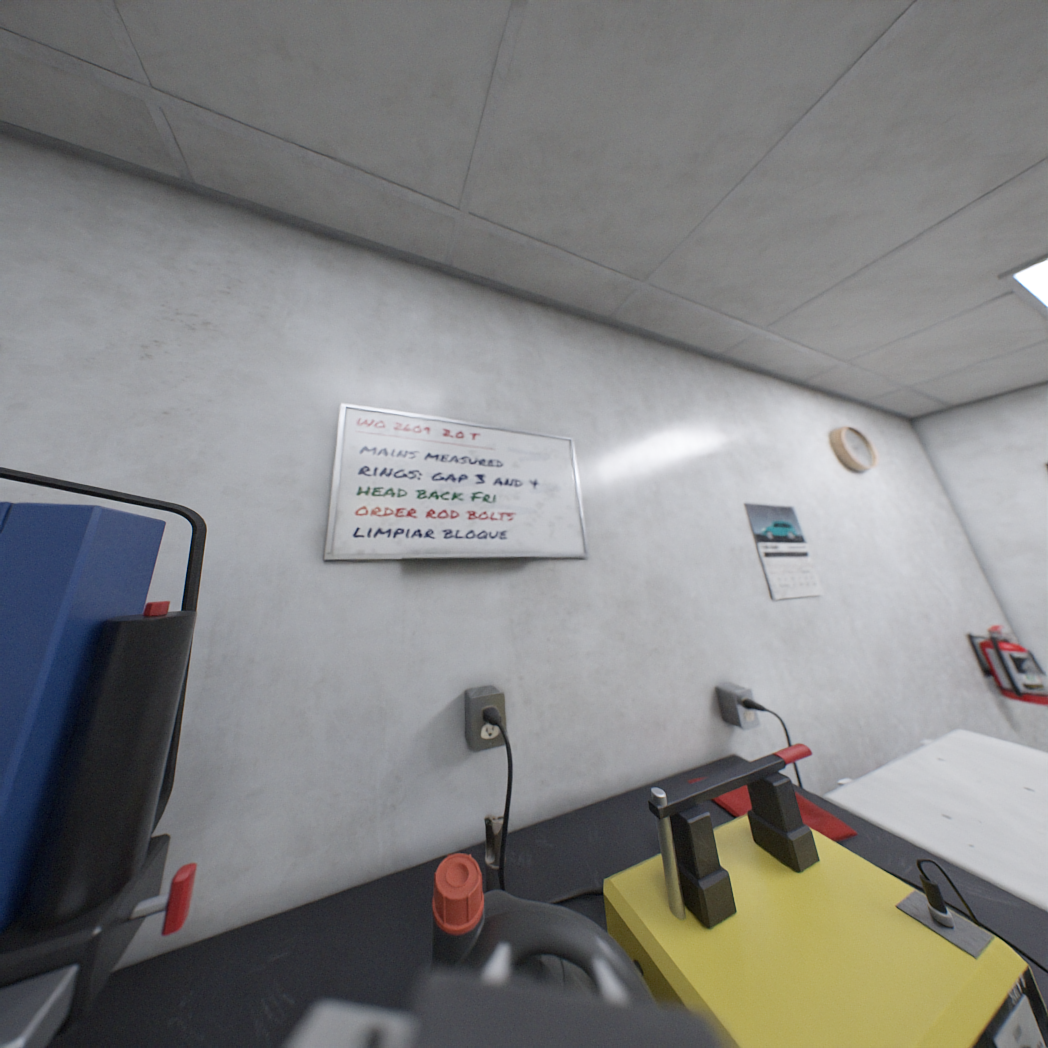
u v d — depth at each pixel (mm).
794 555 1101
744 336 1191
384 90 559
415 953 389
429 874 489
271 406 632
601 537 832
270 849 456
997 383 1551
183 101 566
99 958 189
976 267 925
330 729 519
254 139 618
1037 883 493
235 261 693
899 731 1039
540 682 665
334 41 506
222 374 617
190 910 415
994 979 289
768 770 432
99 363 551
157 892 243
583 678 701
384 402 722
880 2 480
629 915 347
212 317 641
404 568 633
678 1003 285
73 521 231
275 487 593
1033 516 1549
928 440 1857
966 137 637
